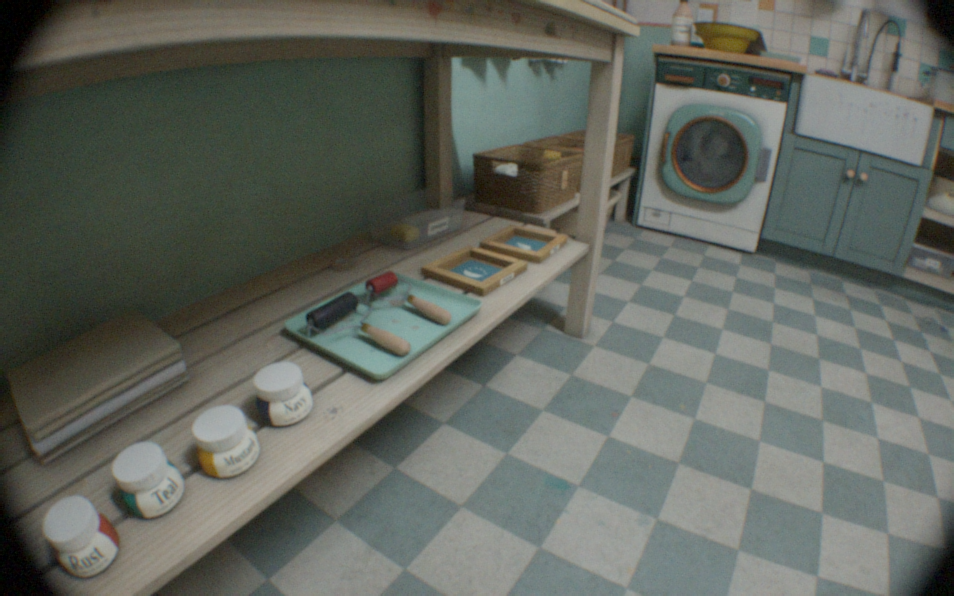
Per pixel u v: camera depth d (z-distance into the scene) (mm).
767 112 1726
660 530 763
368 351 738
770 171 1816
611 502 826
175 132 768
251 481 491
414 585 667
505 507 817
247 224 976
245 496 471
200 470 496
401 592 654
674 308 1526
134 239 757
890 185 1524
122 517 418
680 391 1127
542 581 680
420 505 814
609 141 1085
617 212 2328
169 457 506
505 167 1550
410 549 728
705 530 755
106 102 632
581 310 1303
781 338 1358
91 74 551
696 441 966
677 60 1846
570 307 1320
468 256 1100
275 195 1019
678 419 1033
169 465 452
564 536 759
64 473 446
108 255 718
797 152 1713
